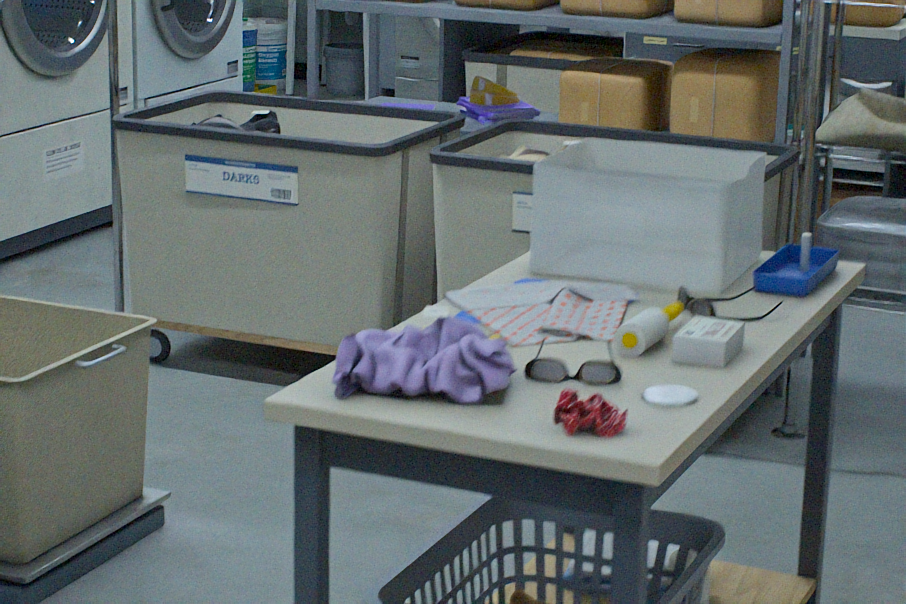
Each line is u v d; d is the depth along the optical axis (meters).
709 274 3.287
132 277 5.654
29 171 6.851
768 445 5.155
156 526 4.488
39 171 6.906
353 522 4.566
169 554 4.357
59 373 4.069
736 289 3.342
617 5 5.535
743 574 3.661
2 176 6.712
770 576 3.654
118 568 4.275
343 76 10.478
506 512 3.329
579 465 2.528
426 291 5.654
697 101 5.500
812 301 3.276
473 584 3.236
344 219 5.305
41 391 4.019
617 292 3.286
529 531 4.535
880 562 4.399
